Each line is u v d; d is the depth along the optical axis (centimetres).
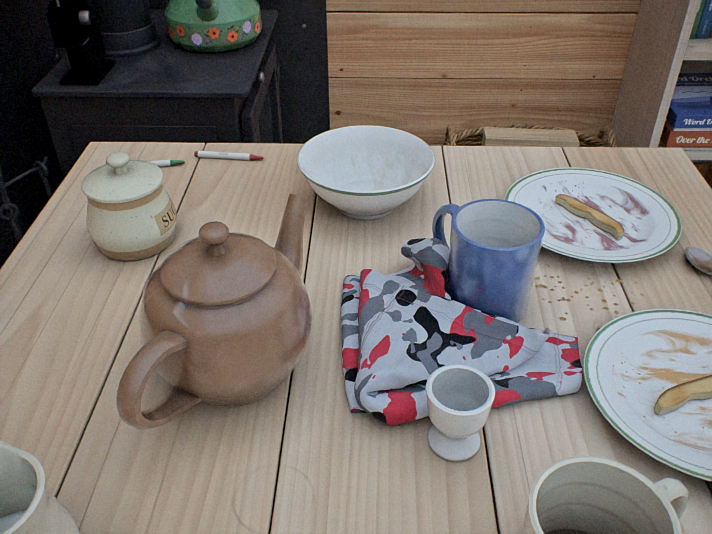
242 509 49.8
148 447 54.1
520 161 89.8
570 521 45.1
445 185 85.1
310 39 183.5
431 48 187.3
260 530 48.4
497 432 55.1
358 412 56.6
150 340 49.9
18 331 64.7
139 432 55.3
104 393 58.6
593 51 186.6
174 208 74.8
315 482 51.5
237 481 51.6
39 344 63.3
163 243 73.7
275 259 54.3
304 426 55.7
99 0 132.5
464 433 50.4
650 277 70.6
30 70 152.9
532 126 197.0
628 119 185.2
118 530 48.5
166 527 48.7
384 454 53.5
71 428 55.7
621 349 60.2
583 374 60.0
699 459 51.0
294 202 62.2
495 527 48.6
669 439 52.9
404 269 71.7
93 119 130.3
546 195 81.4
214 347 50.6
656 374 59.0
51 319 66.0
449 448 52.7
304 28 181.8
